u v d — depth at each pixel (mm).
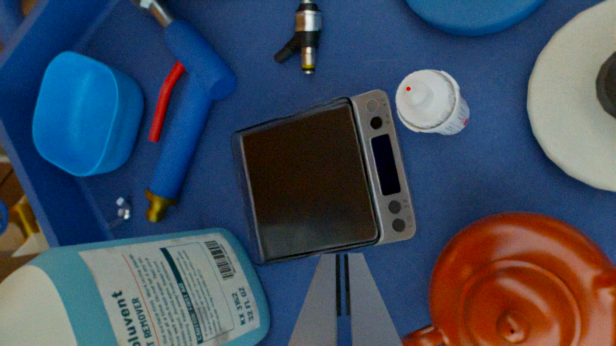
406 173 334
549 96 279
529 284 239
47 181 451
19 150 449
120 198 437
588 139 269
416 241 334
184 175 414
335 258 229
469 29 303
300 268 373
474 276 260
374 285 203
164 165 402
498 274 249
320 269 219
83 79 462
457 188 322
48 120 454
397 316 339
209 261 344
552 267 252
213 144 411
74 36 474
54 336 233
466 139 320
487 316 245
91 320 249
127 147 426
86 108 468
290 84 379
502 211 310
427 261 330
